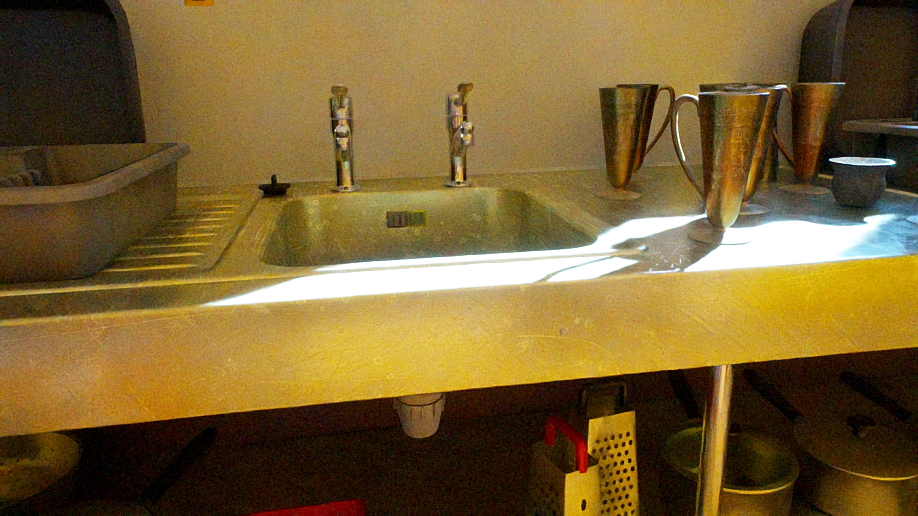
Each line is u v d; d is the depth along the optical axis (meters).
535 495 0.887
